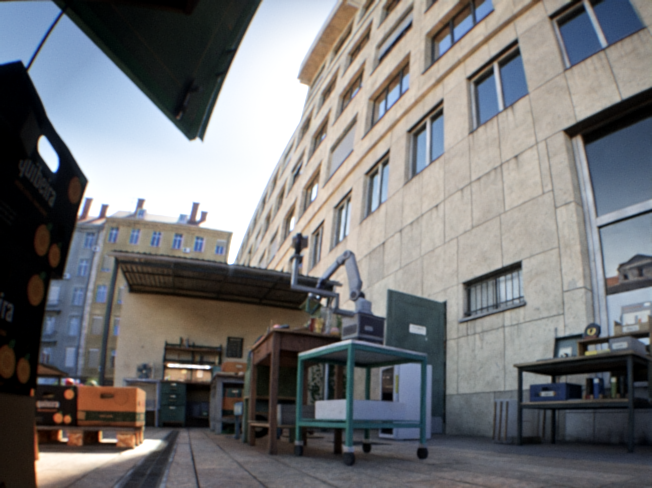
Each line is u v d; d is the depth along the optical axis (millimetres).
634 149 3436
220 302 6877
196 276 5652
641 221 5851
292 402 3214
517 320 4664
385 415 2016
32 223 382
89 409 1757
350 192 9693
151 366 6081
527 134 4376
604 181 3838
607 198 3835
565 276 4048
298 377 2088
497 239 4936
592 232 3911
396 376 4099
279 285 6505
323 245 10905
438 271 6043
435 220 6140
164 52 587
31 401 474
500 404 3569
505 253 4818
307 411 2266
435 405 5754
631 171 3520
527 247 4501
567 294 4035
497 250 4940
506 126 4691
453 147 5738
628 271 5319
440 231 6017
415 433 4182
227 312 6976
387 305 5234
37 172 348
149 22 484
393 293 5279
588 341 3280
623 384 2614
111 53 435
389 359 2236
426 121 6713
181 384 5889
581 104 3597
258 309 7372
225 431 4354
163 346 6214
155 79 603
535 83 4150
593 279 3947
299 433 2082
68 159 430
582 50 3567
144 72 555
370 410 1940
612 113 3405
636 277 5521
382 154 7987
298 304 7798
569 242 3975
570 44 3702
